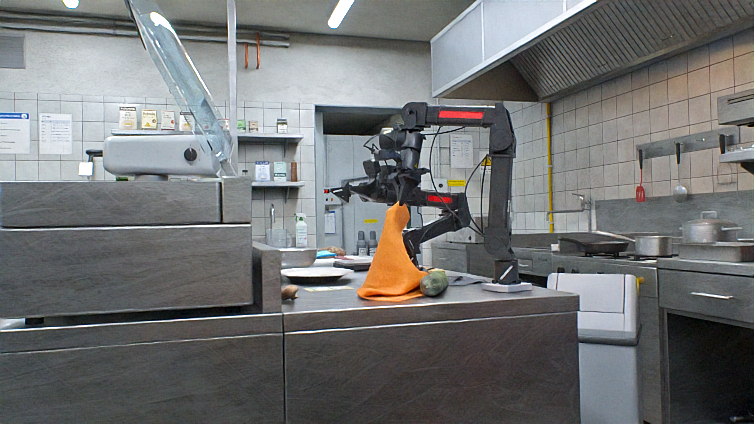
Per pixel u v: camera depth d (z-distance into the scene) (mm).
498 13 3326
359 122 9148
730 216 3006
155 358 1098
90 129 4357
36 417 1040
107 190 1104
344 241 8119
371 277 1473
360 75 4961
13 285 1057
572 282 2384
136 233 1117
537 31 2923
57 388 1051
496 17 3350
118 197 1110
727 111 2555
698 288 2300
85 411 1062
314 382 1181
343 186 1713
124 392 1082
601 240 3373
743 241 2882
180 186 1142
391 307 1231
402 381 1234
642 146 3606
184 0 4093
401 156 1536
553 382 1336
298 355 1174
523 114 4982
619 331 2169
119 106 4417
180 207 1141
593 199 4085
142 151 1716
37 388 1042
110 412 1074
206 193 1155
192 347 1117
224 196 1165
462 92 4383
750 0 2717
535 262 3448
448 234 4960
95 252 1096
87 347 1067
